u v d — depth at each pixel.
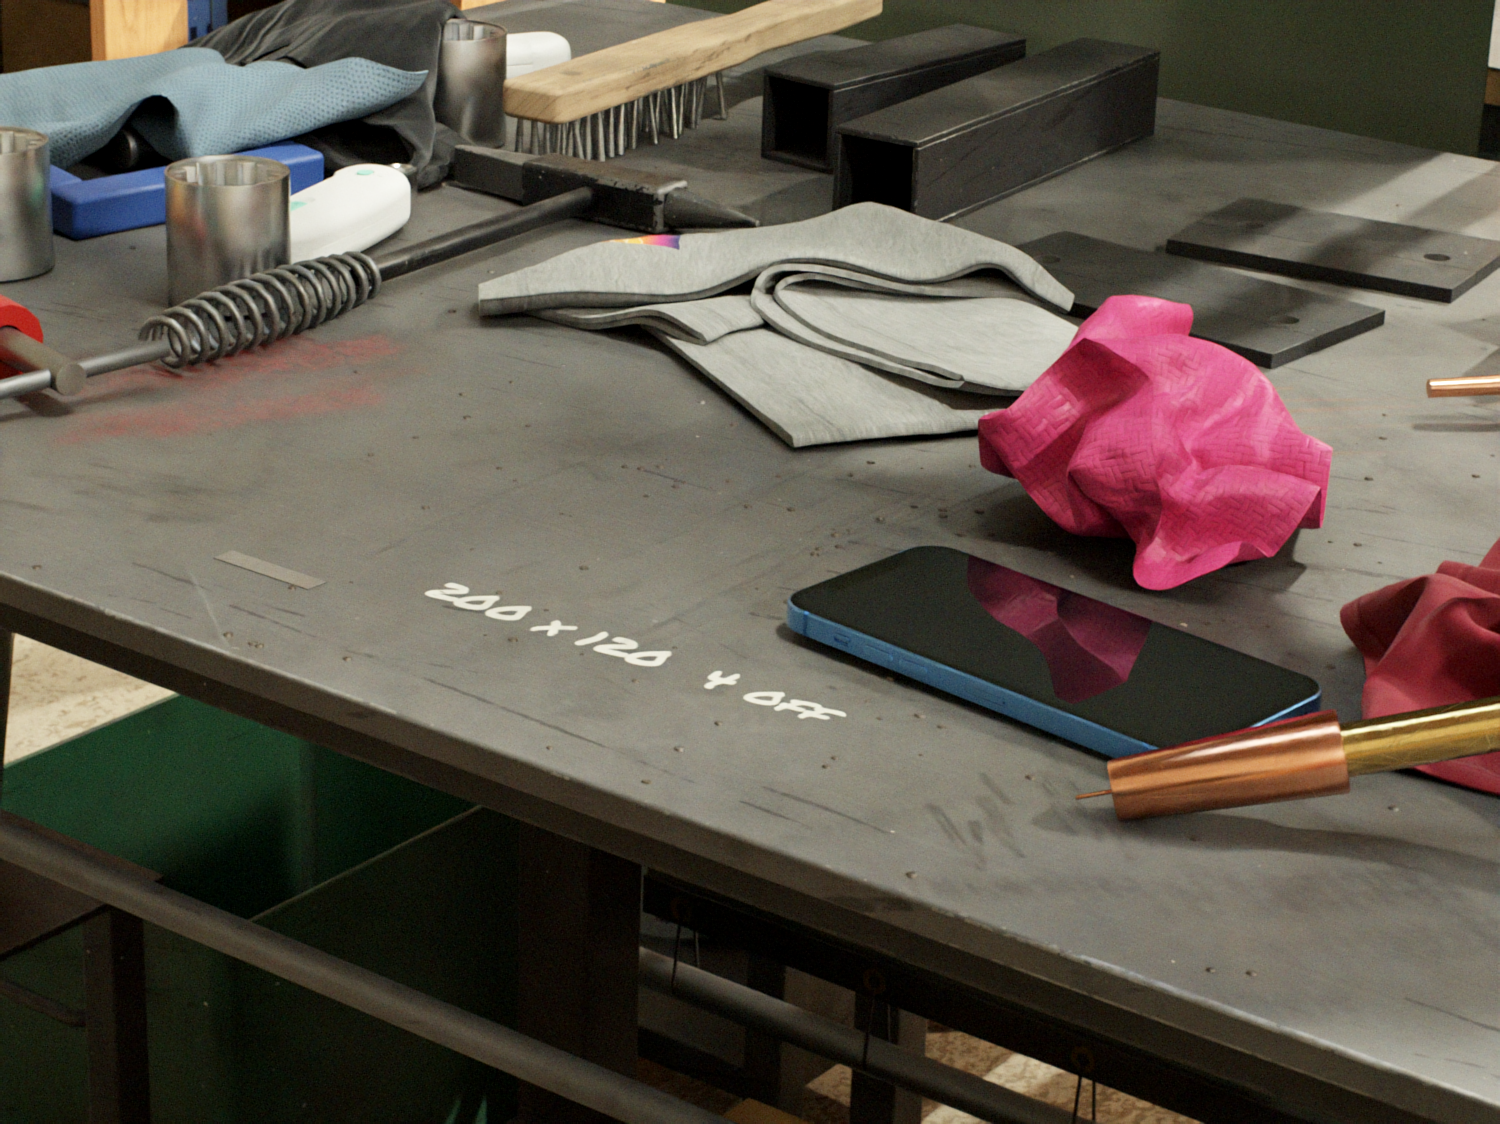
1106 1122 2.407
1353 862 0.852
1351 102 1.783
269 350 1.212
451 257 1.303
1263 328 1.257
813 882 0.844
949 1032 2.521
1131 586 1.025
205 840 2.219
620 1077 0.927
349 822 2.276
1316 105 1.796
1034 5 1.865
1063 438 1.039
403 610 0.987
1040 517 1.078
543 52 1.596
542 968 1.888
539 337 1.237
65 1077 1.980
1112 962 0.798
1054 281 1.271
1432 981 0.795
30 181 1.270
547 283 1.245
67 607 0.990
